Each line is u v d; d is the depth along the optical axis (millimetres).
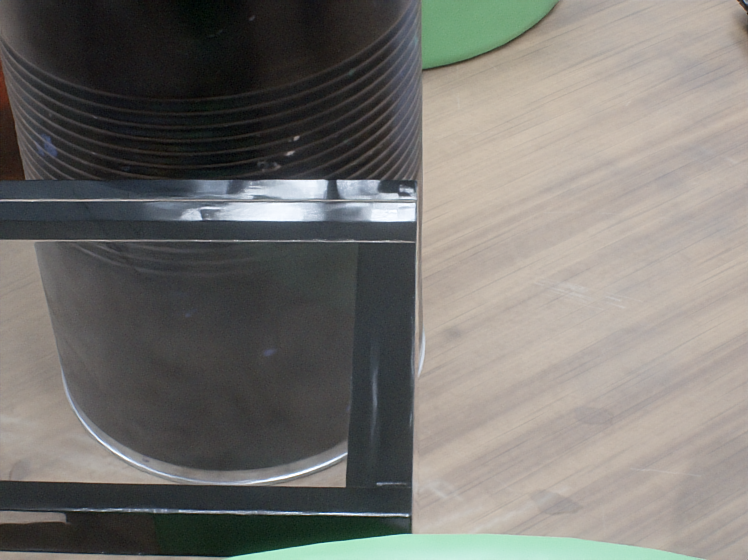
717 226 489
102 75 335
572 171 509
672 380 444
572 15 570
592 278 474
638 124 525
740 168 508
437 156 516
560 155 515
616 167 510
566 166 511
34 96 354
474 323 462
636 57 551
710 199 498
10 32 347
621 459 425
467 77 545
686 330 458
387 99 364
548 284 473
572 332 459
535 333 459
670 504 413
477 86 542
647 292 469
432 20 530
